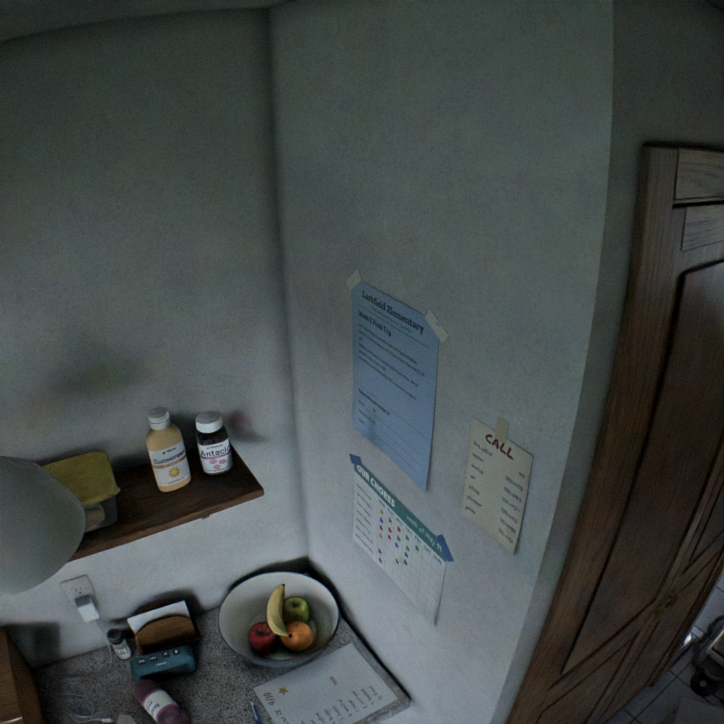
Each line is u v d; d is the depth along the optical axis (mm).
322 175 889
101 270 935
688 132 502
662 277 541
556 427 601
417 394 824
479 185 600
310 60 819
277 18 869
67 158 819
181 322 1062
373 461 1008
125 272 962
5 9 444
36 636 1132
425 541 921
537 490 653
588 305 519
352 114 767
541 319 580
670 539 1016
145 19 781
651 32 415
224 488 1069
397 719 1312
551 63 460
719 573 1589
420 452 857
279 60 905
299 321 1122
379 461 988
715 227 613
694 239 590
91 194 870
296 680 1208
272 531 1403
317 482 1282
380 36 657
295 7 808
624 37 400
